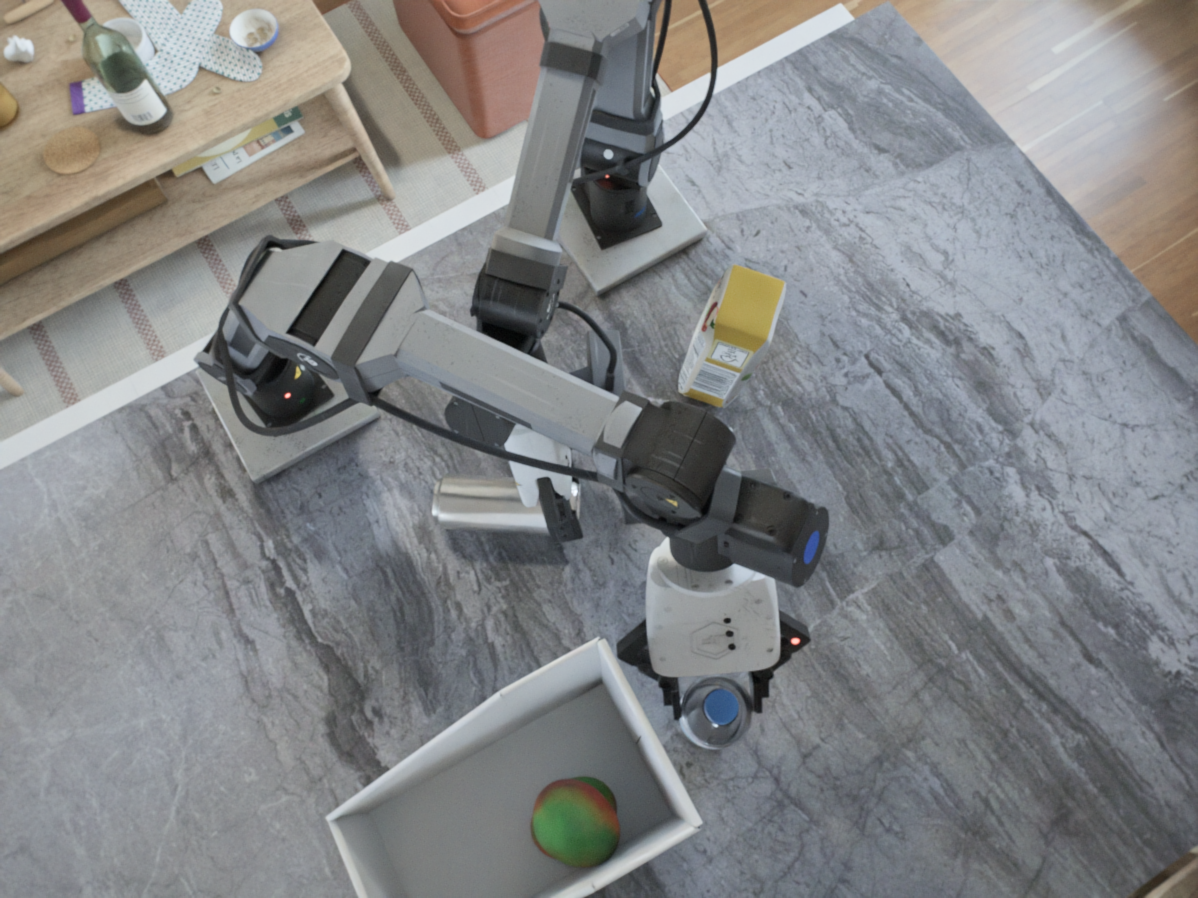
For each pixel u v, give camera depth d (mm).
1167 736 964
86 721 987
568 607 1014
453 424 831
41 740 982
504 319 793
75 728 985
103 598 1027
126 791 965
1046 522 1035
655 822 944
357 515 1051
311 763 969
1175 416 1070
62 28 1818
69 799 963
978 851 933
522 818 947
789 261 1140
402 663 999
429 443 1076
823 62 1230
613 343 919
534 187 772
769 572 667
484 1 1869
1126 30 2291
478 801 953
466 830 945
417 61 2297
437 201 2173
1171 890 1206
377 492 1059
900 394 1084
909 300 1121
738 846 938
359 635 1009
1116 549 1024
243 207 1990
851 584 1017
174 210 1991
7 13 1809
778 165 1183
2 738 983
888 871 929
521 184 774
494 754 967
